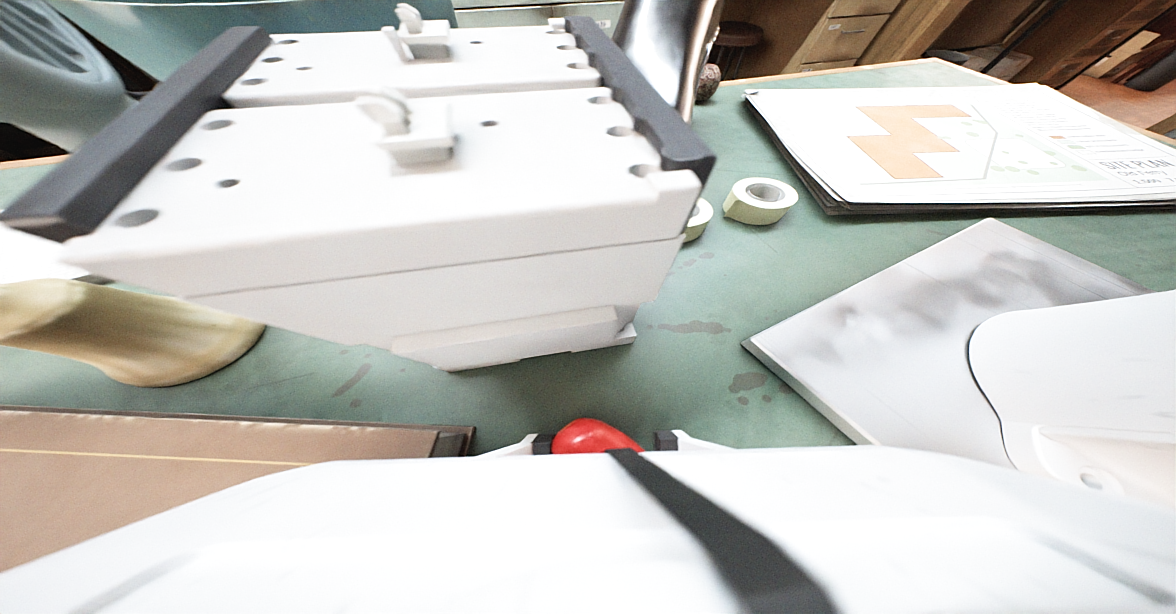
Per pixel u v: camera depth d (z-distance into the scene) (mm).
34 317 106
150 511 91
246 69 79
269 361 153
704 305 177
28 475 96
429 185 52
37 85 68
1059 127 285
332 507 52
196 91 64
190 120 61
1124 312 113
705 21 187
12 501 92
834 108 300
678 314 173
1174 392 93
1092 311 123
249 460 99
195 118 62
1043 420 117
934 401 134
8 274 170
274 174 53
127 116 56
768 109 293
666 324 169
